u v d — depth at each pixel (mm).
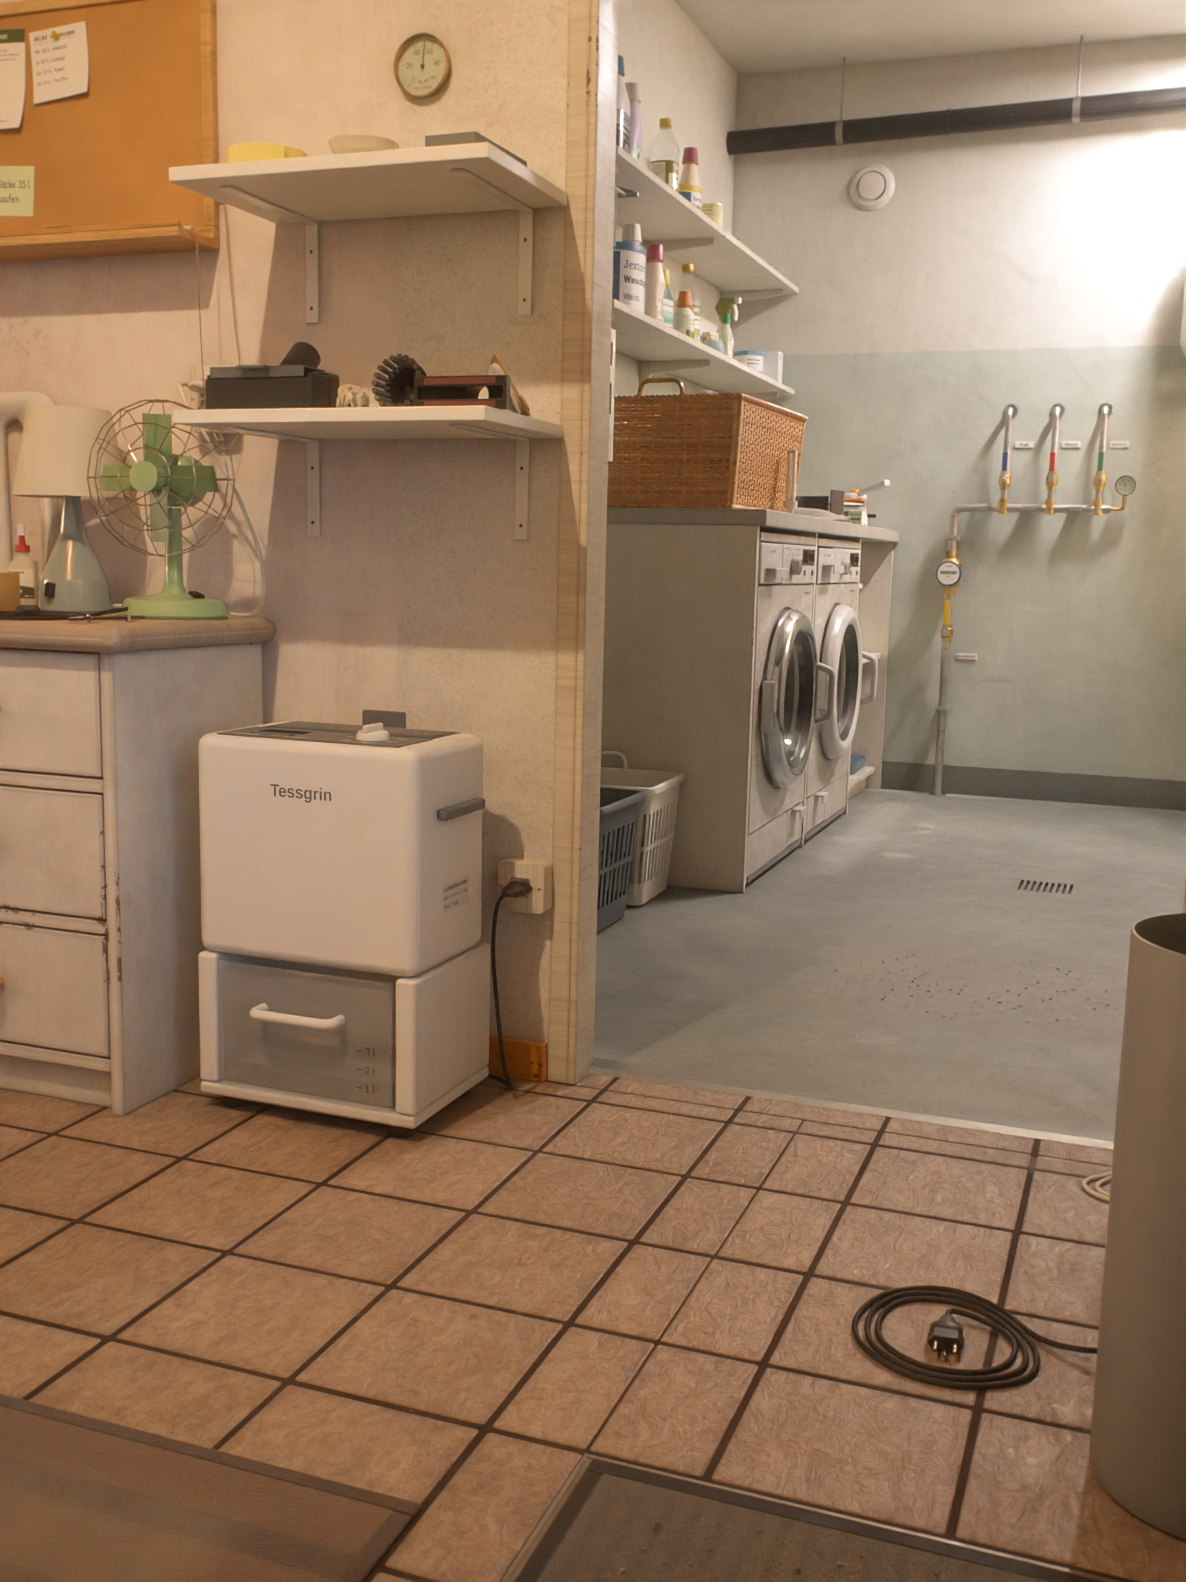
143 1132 2031
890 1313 1585
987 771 5224
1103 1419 1285
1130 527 4956
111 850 2031
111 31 2272
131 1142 1995
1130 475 4934
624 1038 2480
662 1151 2007
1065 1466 1321
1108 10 4522
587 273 2075
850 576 4525
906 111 5021
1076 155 4860
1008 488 5015
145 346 2338
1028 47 4857
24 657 2037
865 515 4937
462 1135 2046
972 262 5014
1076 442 4974
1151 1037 1208
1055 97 4858
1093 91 4817
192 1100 2153
